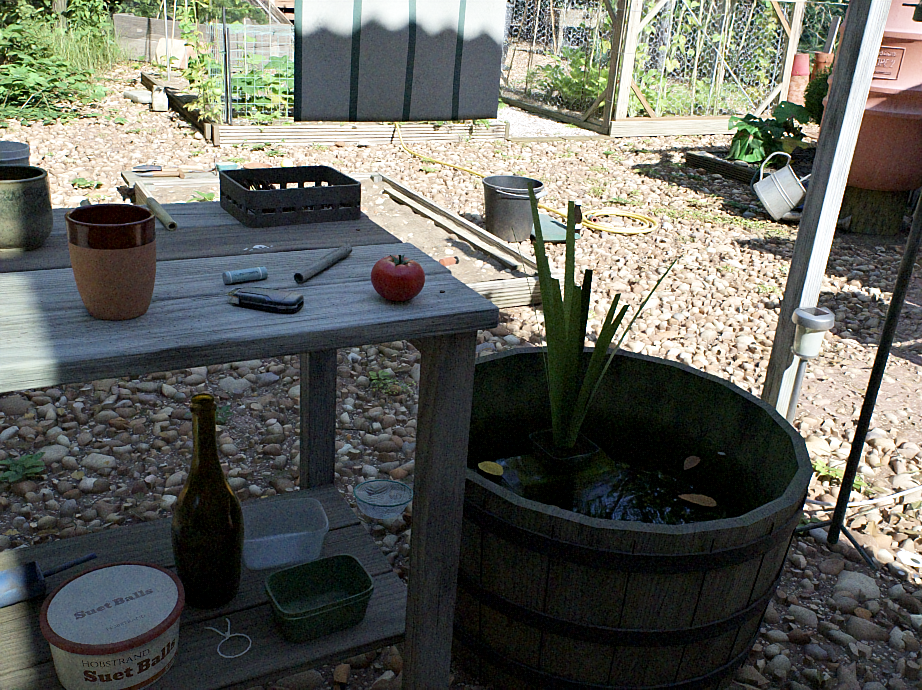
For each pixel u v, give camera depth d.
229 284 1.007
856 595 1.821
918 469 2.330
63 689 1.084
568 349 1.586
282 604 1.234
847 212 4.502
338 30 1.508
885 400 2.681
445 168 5.239
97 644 1.036
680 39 6.785
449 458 1.067
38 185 1.041
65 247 1.085
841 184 2.167
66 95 6.510
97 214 0.903
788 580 1.864
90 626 1.062
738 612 1.401
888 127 4.214
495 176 4.029
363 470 2.116
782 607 1.782
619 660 1.386
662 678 1.415
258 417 2.338
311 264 1.050
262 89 5.774
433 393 1.031
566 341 1.577
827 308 3.407
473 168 5.303
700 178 5.564
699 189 5.162
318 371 1.449
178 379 2.496
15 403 2.286
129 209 0.909
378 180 4.483
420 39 1.565
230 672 1.124
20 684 1.087
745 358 2.897
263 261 1.090
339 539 1.391
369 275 1.070
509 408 1.858
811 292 2.265
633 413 1.883
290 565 1.324
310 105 1.535
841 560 1.912
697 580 1.329
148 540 1.357
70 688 1.073
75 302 0.926
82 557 1.258
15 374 0.788
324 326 0.914
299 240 1.179
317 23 1.491
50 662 1.122
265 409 2.372
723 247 4.098
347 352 2.756
